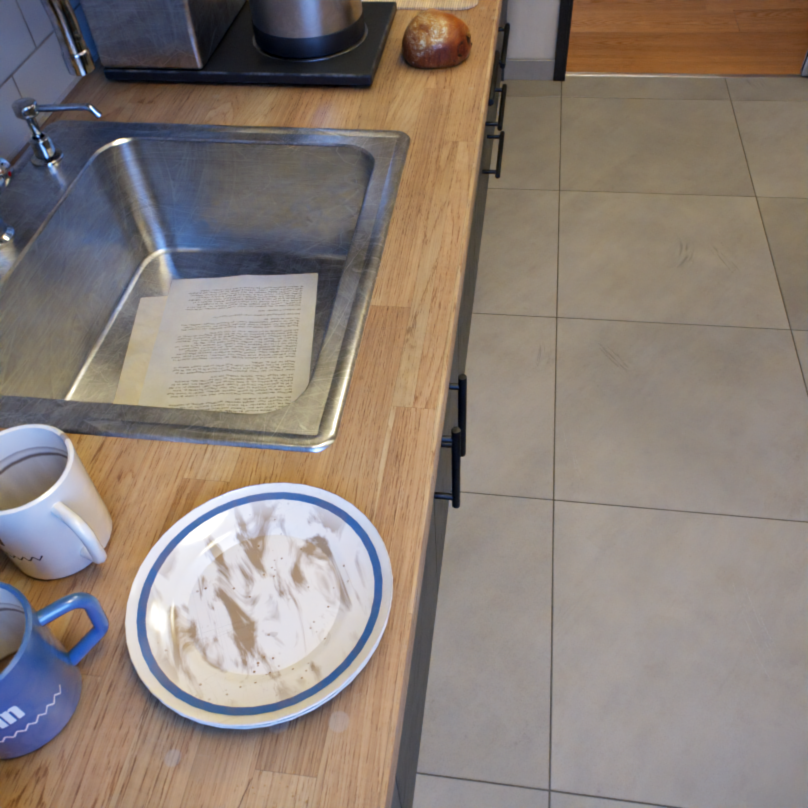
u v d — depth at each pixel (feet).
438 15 3.691
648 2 11.144
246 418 2.353
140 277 3.728
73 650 1.797
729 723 4.602
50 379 3.127
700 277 7.220
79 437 2.345
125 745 1.744
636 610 5.094
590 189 8.226
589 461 5.900
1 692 1.546
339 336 2.570
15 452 1.998
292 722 1.759
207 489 2.195
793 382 6.321
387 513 2.112
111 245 3.535
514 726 4.649
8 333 2.880
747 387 6.310
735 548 5.358
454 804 4.386
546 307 7.058
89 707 1.804
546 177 8.413
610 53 10.196
